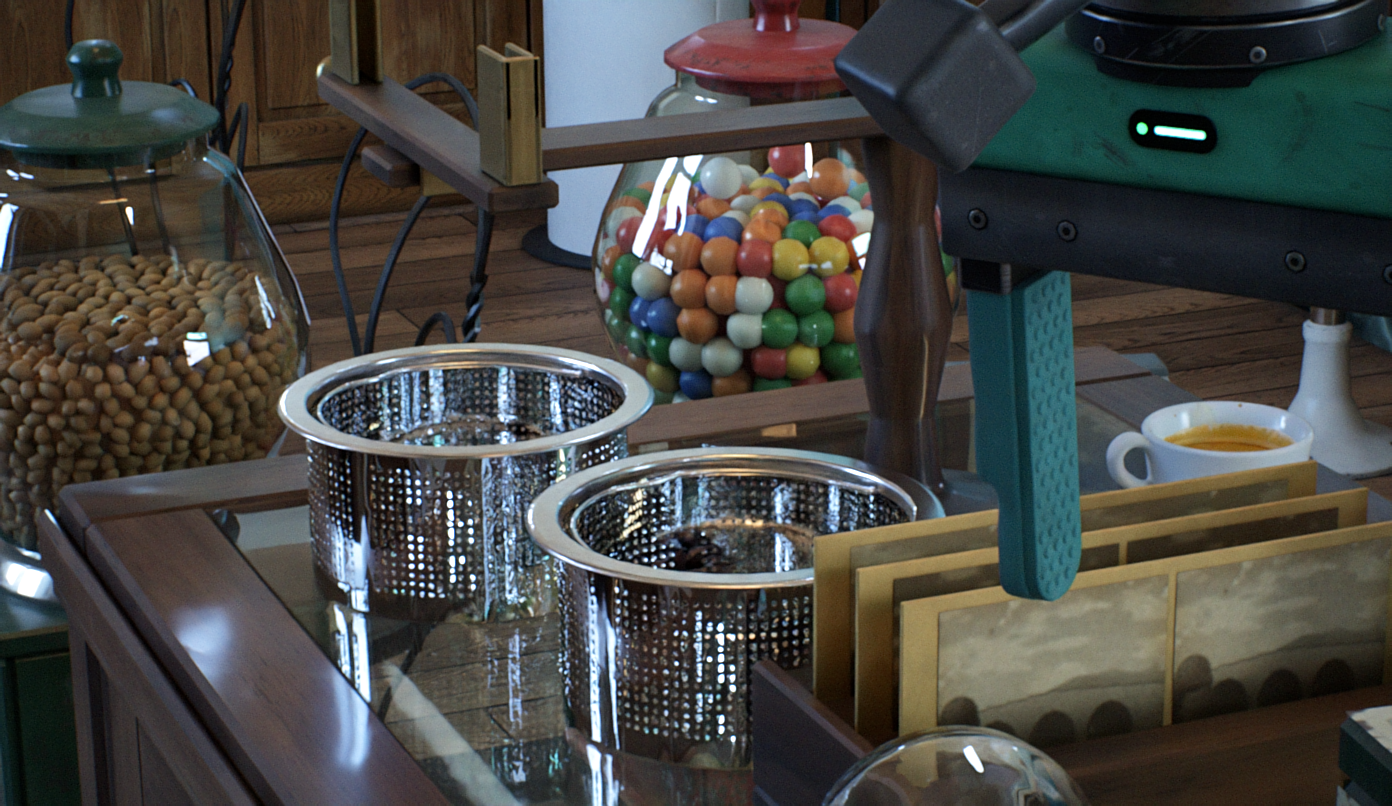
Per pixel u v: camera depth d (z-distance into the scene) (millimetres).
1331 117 640
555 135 1188
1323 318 4682
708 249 1635
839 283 1633
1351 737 907
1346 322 4698
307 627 1592
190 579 1275
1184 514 1080
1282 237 657
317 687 1173
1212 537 1050
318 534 1254
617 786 1775
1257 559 1022
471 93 6092
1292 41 643
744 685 1094
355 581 1239
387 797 1085
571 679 1132
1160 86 660
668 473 1192
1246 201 660
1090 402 1477
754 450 1200
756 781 1071
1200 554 1014
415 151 1143
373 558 1230
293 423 1235
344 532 1313
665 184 1756
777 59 1637
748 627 1088
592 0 5565
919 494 1153
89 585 1309
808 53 1642
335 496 1236
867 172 1238
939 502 1146
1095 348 1550
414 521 1219
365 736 1132
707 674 1181
